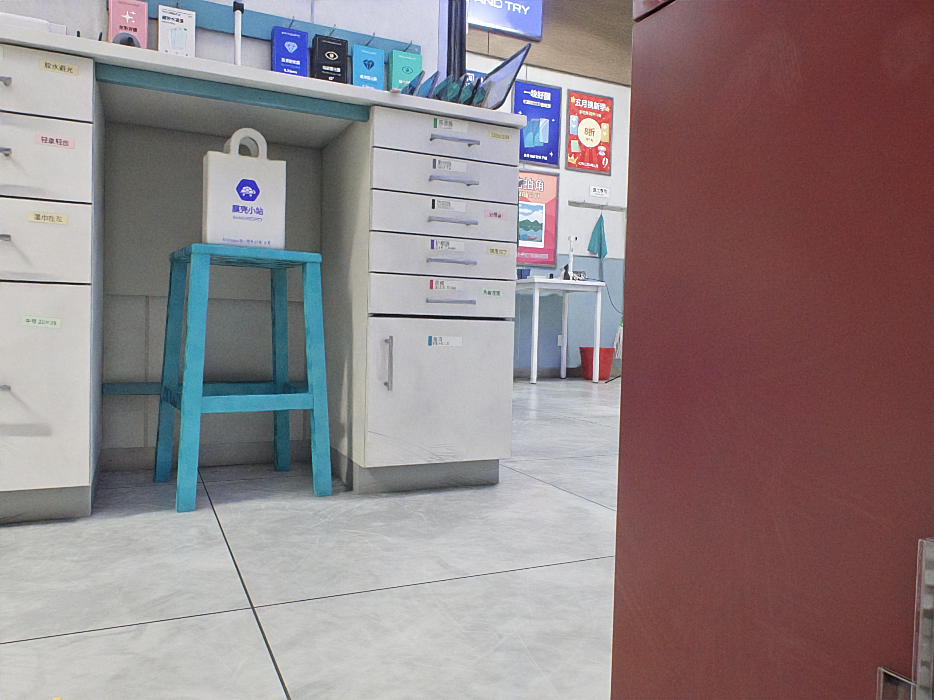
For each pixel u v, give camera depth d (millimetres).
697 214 222
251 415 1902
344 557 1165
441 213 1592
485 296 1648
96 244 1417
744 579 204
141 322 1778
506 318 1695
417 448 1590
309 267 1560
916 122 160
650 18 244
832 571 178
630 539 251
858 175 173
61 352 1283
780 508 193
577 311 5625
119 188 1728
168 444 1666
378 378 1544
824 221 181
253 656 813
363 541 1253
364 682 761
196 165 1801
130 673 767
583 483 1772
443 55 2098
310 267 1561
